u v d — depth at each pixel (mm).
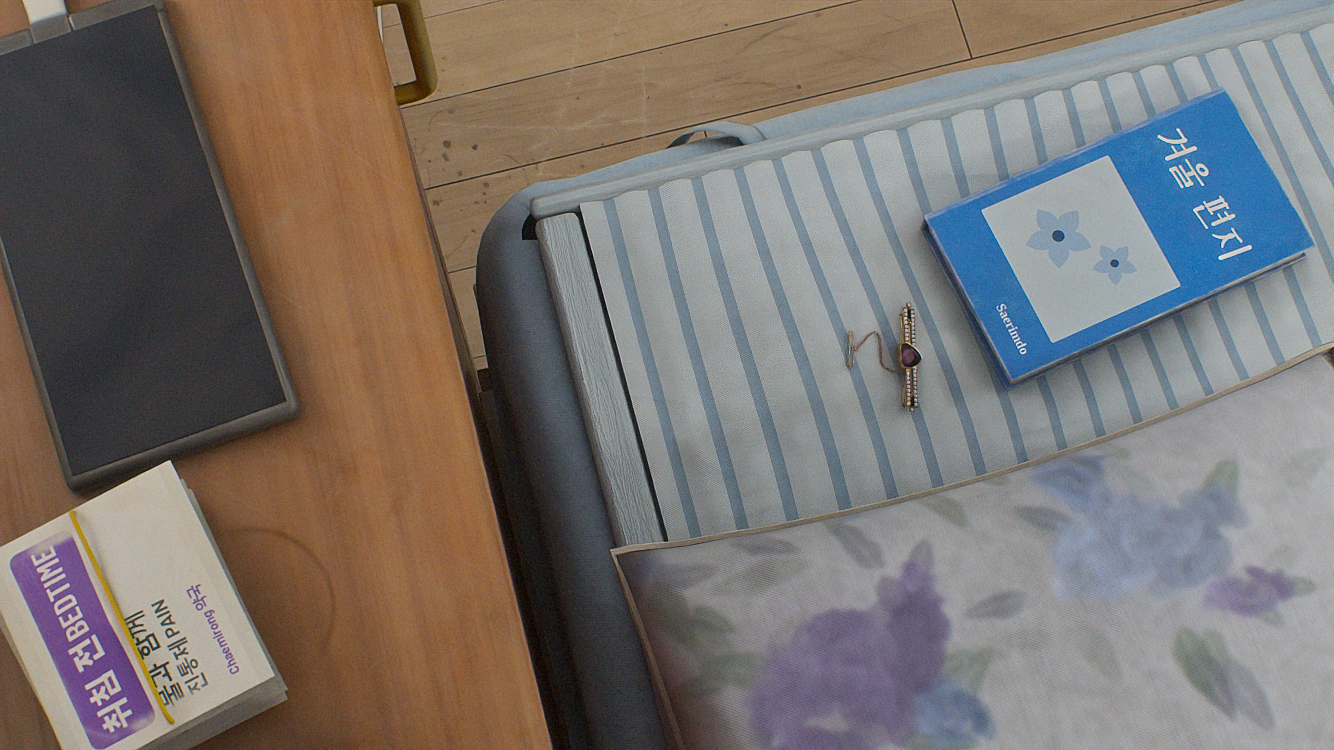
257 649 582
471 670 608
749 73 1732
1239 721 926
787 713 942
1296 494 973
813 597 960
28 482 625
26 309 631
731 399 1085
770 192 1119
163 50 656
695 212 1116
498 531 625
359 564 618
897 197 1117
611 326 1110
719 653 960
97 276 634
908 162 1125
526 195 1140
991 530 974
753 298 1101
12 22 669
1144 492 975
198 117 650
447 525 621
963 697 935
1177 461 984
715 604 970
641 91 1728
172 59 655
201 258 636
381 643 611
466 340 1427
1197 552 957
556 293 1102
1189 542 959
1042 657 940
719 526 1066
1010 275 1084
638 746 1050
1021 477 1003
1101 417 1083
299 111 660
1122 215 1093
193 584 587
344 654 610
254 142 657
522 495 1179
